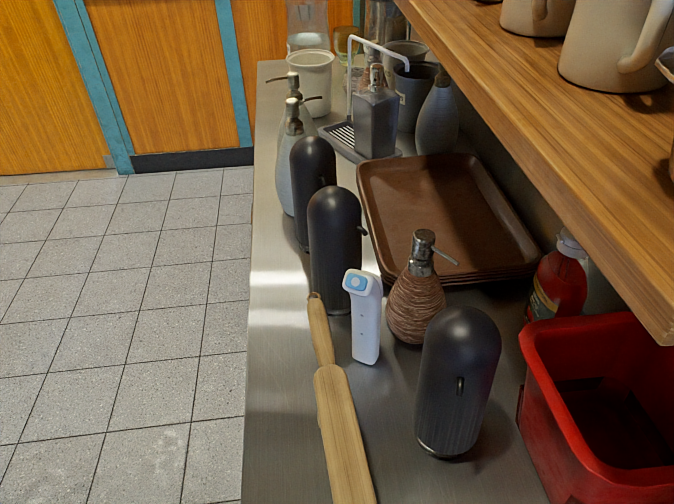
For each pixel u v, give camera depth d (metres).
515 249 0.807
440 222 0.868
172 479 1.473
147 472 1.492
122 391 1.711
